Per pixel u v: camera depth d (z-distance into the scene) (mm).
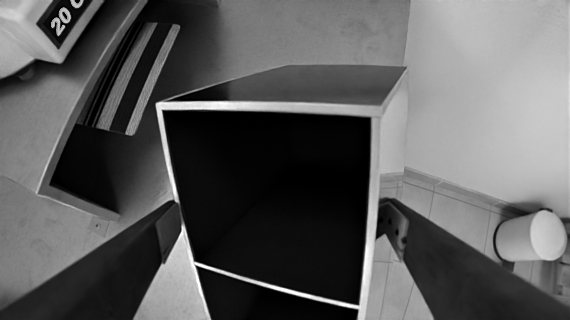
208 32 453
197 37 451
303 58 442
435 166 1175
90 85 242
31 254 351
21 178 210
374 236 97
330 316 192
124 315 75
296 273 131
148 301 344
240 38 450
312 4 474
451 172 1172
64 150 396
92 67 240
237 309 181
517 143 812
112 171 389
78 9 214
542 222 993
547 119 658
